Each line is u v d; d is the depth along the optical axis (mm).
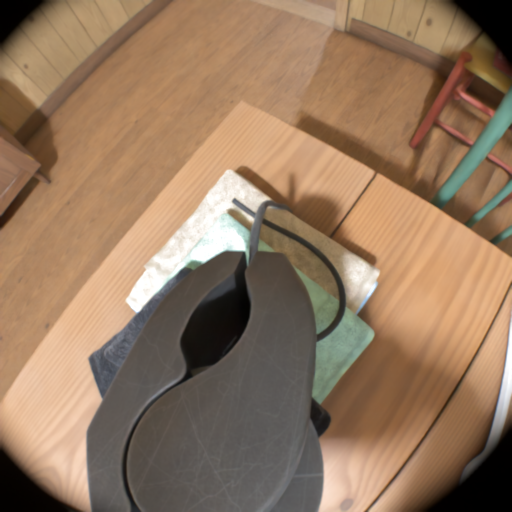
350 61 1257
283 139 317
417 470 209
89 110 1420
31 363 287
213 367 87
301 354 88
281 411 74
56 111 1467
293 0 1436
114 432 73
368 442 223
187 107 1314
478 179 1012
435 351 235
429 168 1055
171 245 254
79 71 1443
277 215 254
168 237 304
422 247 262
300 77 1268
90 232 1201
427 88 1158
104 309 292
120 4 1377
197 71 1375
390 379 235
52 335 293
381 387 235
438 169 1048
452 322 240
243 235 236
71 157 1343
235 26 1438
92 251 1172
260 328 98
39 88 1329
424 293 251
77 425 262
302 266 244
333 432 230
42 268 1190
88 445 70
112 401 80
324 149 306
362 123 1153
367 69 1230
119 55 1517
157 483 62
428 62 1165
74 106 1451
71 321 294
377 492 210
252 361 88
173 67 1411
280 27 1387
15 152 1042
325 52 1293
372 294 258
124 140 1316
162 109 1335
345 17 1238
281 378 82
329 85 1232
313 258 242
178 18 1537
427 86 1161
